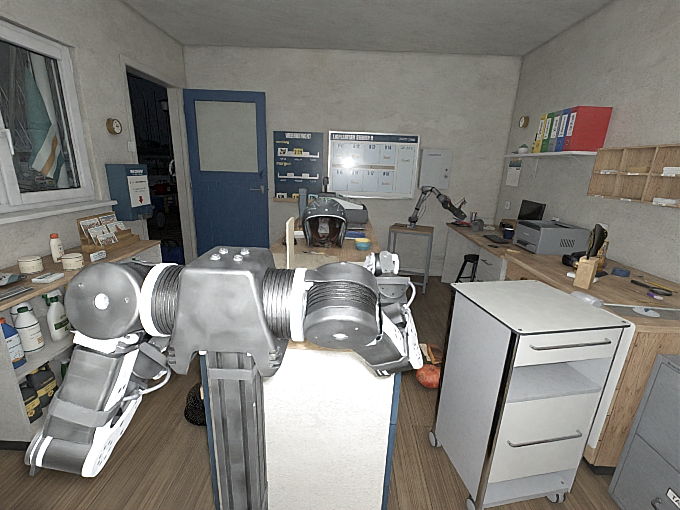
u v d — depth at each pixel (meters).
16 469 1.413
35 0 1.839
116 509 1.269
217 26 2.947
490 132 3.638
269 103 3.604
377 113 3.609
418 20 2.674
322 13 2.614
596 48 2.387
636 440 1.285
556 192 2.780
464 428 1.323
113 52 2.460
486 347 1.172
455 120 3.611
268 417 0.921
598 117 2.213
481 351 1.202
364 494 0.996
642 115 1.989
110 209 2.499
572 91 2.629
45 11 1.902
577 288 1.608
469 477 1.294
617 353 1.207
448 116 3.601
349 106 3.595
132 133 2.703
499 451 1.160
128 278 0.405
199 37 3.232
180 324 0.401
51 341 1.686
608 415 1.376
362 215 2.464
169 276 0.417
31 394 1.538
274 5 2.509
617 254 2.132
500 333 1.097
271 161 3.782
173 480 1.393
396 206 3.898
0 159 1.714
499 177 3.775
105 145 2.419
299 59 3.473
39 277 1.565
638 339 1.263
